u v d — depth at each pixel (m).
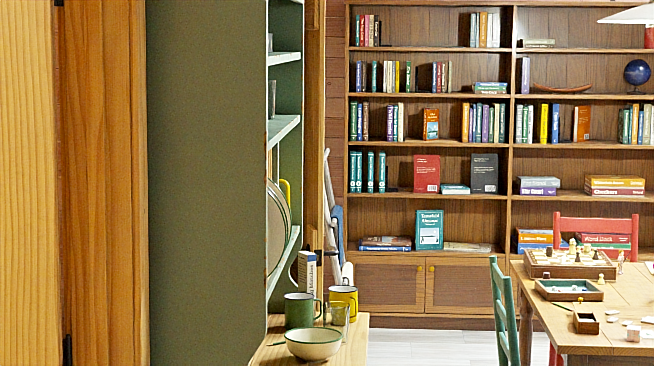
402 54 6.346
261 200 2.165
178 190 2.171
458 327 6.241
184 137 2.157
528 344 4.562
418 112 6.386
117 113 2.021
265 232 2.173
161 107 2.151
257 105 2.141
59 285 2.033
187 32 2.129
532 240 6.164
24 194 2.007
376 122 6.406
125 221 2.047
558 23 6.276
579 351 3.329
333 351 2.676
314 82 3.440
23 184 2.005
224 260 2.185
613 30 6.266
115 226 2.049
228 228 2.176
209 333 2.207
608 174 6.376
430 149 6.411
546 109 6.069
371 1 5.991
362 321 3.092
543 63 6.311
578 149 6.366
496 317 3.907
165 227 2.183
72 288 2.070
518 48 5.999
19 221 2.015
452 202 6.445
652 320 3.600
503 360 3.920
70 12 2.000
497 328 3.911
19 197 2.009
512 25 6.002
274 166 2.512
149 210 2.180
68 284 2.074
